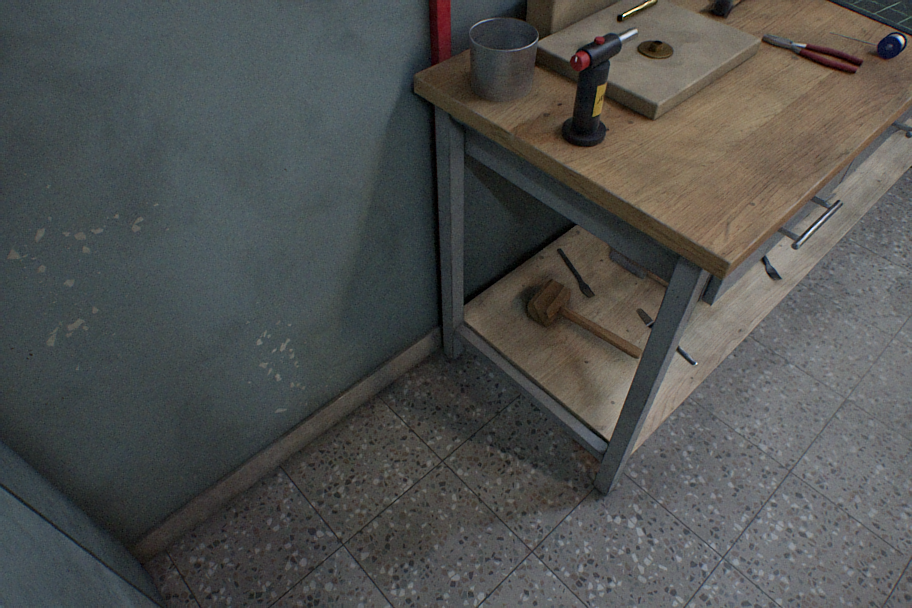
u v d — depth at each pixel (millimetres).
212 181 961
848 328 1805
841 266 1966
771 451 1552
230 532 1423
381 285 1422
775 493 1481
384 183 1235
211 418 1273
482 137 1157
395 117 1154
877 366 1718
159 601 1270
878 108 1026
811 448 1557
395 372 1669
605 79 892
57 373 961
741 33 1131
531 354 1550
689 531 1423
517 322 1616
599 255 1774
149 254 956
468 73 1098
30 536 796
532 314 1604
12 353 891
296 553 1393
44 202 804
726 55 1079
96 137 803
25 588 668
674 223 844
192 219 974
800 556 1386
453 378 1695
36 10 682
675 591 1339
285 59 929
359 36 998
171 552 1394
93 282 917
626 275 1724
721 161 933
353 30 983
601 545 1403
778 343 1770
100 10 725
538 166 975
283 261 1164
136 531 1310
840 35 1177
